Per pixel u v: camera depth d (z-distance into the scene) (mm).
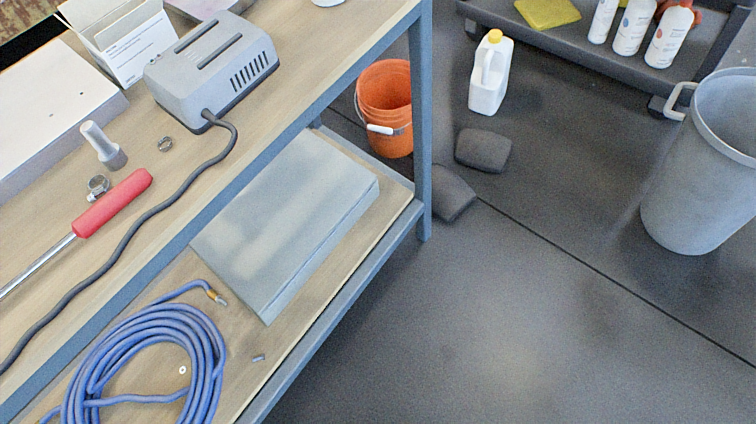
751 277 1222
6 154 572
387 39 727
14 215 551
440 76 1794
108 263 487
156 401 964
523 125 1607
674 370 1116
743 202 1036
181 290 1120
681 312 1191
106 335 1051
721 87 1106
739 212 1069
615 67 1487
